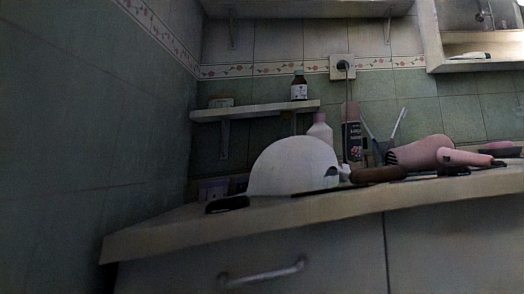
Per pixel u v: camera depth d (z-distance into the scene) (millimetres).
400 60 1250
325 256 604
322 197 610
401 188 634
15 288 376
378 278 611
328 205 598
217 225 556
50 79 420
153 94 722
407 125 1170
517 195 717
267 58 1145
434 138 938
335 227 622
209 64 1099
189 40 970
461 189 658
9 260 367
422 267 632
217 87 1081
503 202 705
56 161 434
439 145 922
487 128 1233
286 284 580
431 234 654
